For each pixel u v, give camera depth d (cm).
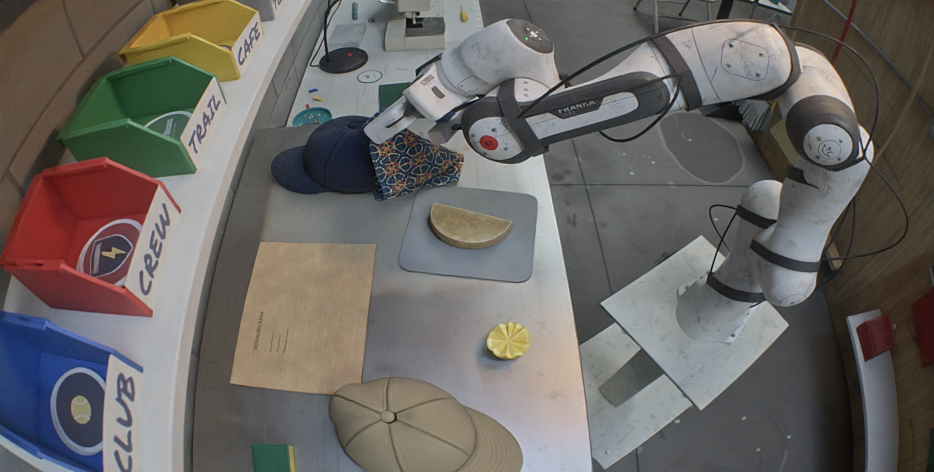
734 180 217.3
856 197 152.3
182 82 38.5
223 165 37.1
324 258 84.8
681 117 243.7
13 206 31.8
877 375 117.1
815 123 40.6
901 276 121.8
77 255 31.3
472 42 61.2
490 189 94.6
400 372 73.3
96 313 28.6
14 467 20.9
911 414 96.1
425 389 62.4
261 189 94.7
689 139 233.2
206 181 36.1
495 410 69.7
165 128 39.3
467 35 155.0
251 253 85.7
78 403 23.4
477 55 61.0
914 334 108.6
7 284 30.3
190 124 34.9
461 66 63.7
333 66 140.8
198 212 34.2
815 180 53.2
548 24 298.3
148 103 39.9
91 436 22.1
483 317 79.0
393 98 132.3
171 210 32.5
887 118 121.8
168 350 27.5
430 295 81.3
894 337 117.9
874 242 141.0
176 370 26.8
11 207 31.4
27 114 32.2
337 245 86.4
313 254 85.2
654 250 192.7
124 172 29.1
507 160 61.7
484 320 78.7
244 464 62.5
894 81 109.9
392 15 153.4
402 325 78.0
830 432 138.1
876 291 138.4
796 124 43.0
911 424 93.4
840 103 39.0
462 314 79.3
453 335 77.1
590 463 64.2
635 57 50.7
